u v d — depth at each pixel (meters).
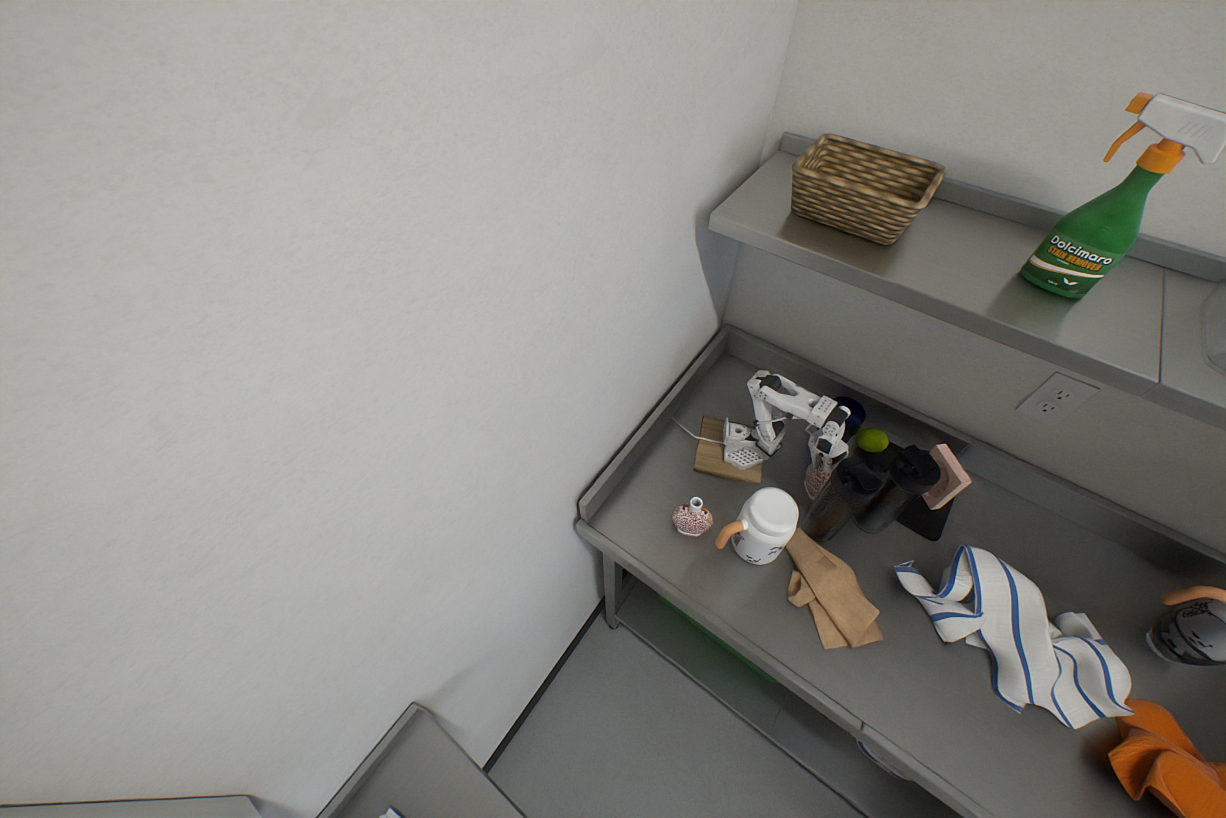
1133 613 0.919
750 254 1.116
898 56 0.736
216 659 0.423
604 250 0.637
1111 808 0.746
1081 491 0.987
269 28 0.256
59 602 0.301
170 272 0.270
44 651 0.307
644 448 1.128
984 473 1.085
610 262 0.665
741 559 0.983
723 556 0.987
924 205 0.656
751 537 0.900
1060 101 0.664
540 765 1.507
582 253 0.598
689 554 0.989
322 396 0.388
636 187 0.630
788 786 1.475
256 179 0.283
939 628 0.897
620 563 1.010
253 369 0.333
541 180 0.478
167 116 0.240
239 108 0.261
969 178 0.779
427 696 0.843
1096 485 0.976
